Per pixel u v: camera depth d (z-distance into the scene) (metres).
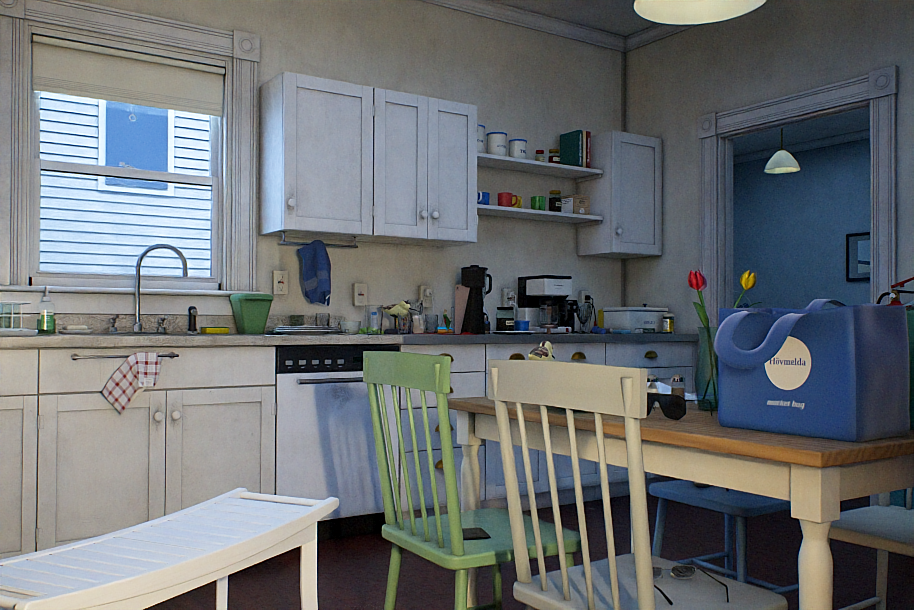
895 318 1.641
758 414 1.715
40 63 3.602
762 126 4.607
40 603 1.505
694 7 2.312
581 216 4.947
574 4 4.873
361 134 4.072
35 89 3.593
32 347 3.003
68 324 3.618
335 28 4.347
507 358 4.194
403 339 3.840
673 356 4.854
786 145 8.657
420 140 4.248
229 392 3.415
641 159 5.124
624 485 4.739
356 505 3.726
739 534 2.418
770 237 8.876
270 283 4.139
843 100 4.191
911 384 1.735
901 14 3.973
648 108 5.318
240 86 4.046
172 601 2.910
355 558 3.448
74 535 3.099
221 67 4.039
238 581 3.136
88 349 3.123
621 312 4.989
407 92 4.580
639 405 1.346
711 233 4.868
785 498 1.540
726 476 1.651
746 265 9.125
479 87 4.846
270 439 3.509
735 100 4.760
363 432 3.749
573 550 2.007
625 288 5.469
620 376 1.378
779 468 1.551
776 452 1.499
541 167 4.862
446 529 2.103
